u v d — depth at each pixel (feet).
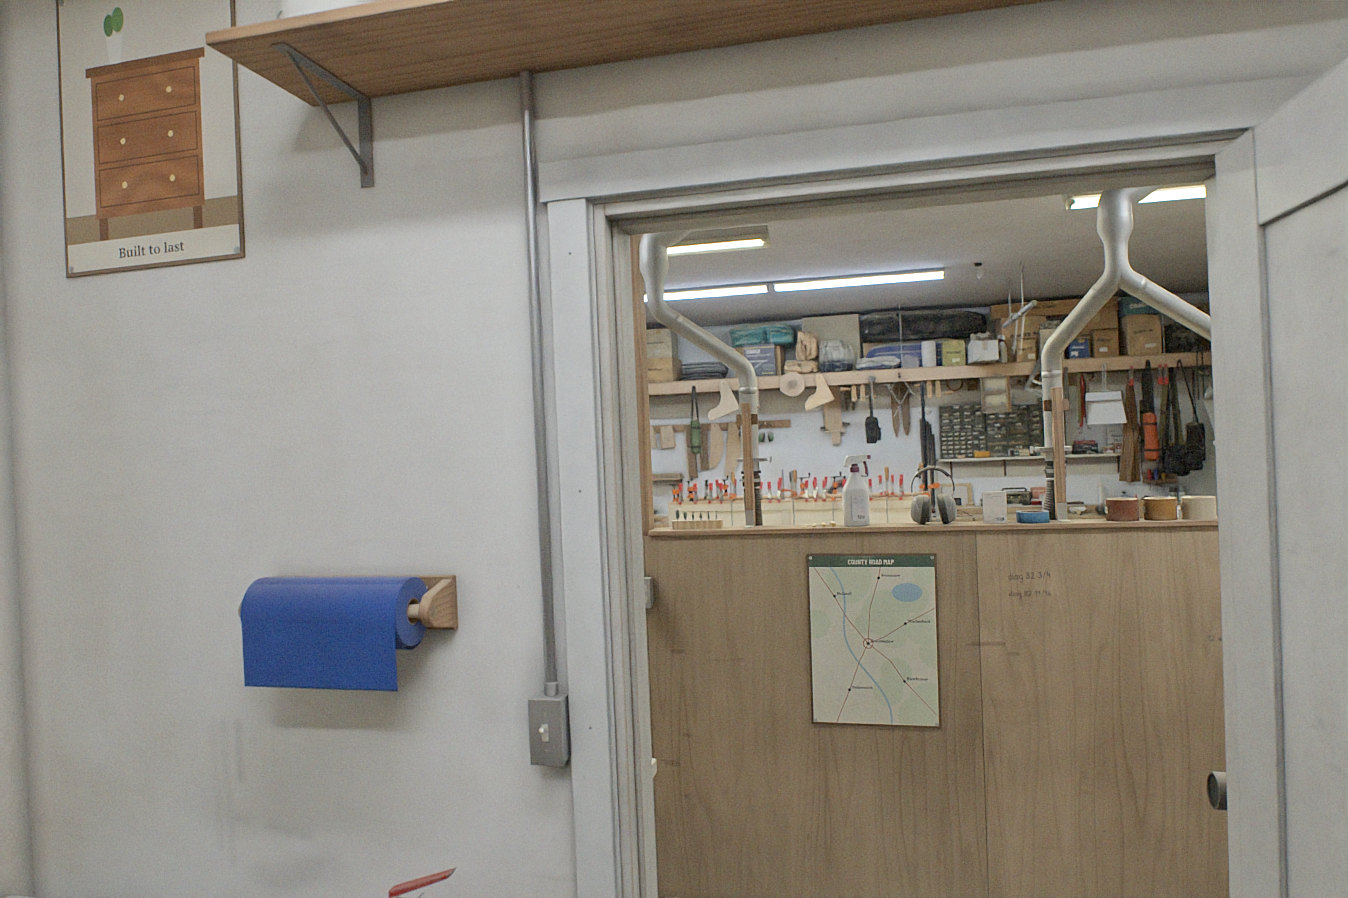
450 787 4.834
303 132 4.988
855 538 9.877
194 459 5.185
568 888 4.684
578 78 4.609
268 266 5.052
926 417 27.704
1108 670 9.292
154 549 5.260
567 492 4.594
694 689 10.324
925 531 9.703
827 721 9.960
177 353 5.203
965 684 9.627
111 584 5.336
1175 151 3.968
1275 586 3.545
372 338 4.905
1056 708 9.416
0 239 5.476
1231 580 4.248
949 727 9.672
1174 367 25.938
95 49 5.294
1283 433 3.456
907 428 27.637
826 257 18.596
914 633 9.729
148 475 5.262
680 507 23.229
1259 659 3.676
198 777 5.212
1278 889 3.567
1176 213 15.826
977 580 9.613
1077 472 26.711
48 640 5.454
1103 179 4.152
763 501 22.573
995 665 9.553
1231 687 4.293
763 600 10.124
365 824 4.958
